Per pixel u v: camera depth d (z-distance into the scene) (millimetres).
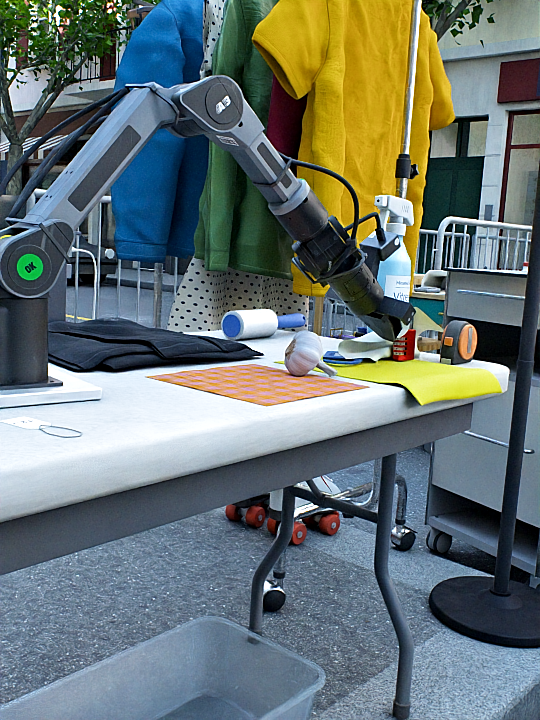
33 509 594
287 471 893
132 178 1850
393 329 1189
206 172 1965
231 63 1680
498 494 2142
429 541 2384
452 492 2419
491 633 1601
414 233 1887
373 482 1803
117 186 1852
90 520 687
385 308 1101
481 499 2194
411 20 1658
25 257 763
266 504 2324
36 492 592
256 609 1534
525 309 1638
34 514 642
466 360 1245
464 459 2245
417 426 1110
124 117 825
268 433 793
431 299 3341
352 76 1661
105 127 837
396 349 1208
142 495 729
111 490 650
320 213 992
